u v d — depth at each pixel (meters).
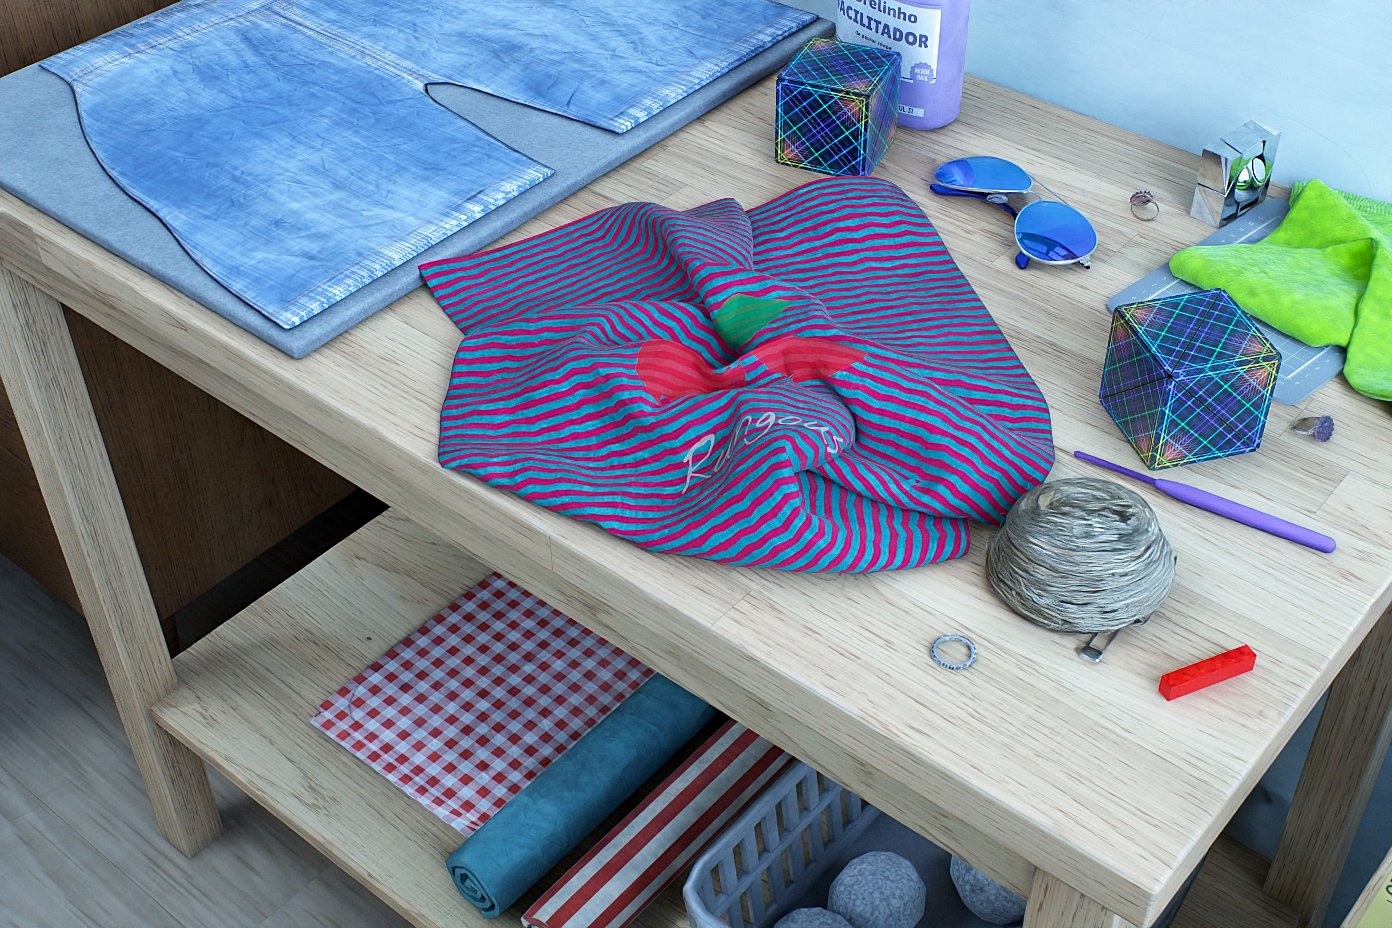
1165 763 0.762
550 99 1.193
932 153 1.164
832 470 0.874
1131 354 0.907
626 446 0.904
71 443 1.368
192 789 1.658
